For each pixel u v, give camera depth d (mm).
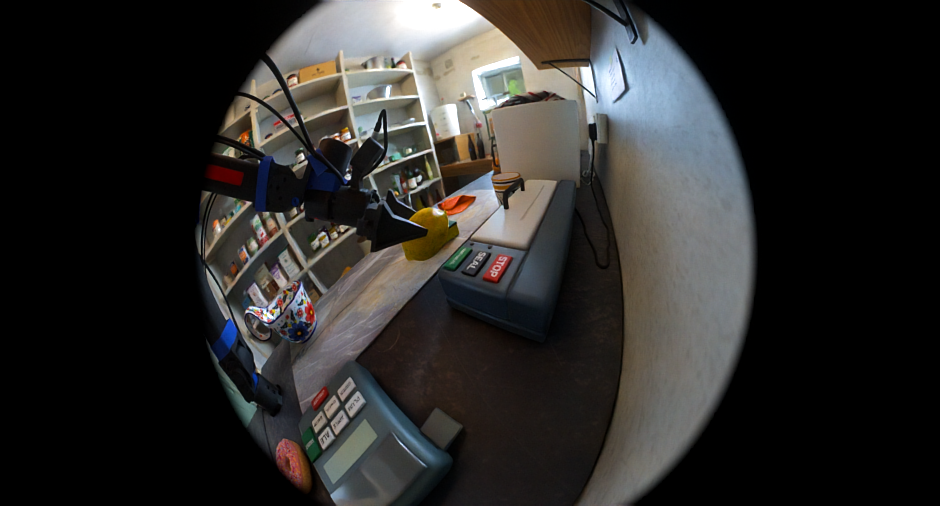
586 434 81
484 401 135
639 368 86
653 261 111
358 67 822
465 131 1939
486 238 242
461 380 157
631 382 88
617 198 283
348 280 354
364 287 317
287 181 118
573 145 424
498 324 191
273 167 97
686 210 55
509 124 493
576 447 75
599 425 82
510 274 175
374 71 822
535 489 53
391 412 104
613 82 158
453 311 236
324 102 743
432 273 308
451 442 96
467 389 148
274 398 84
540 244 196
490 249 217
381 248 205
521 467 75
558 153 467
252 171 69
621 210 250
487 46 1093
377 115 1228
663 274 88
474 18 699
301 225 905
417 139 1646
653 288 104
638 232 160
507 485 63
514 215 278
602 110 352
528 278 160
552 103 379
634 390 77
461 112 1792
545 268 164
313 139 804
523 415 116
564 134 420
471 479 72
